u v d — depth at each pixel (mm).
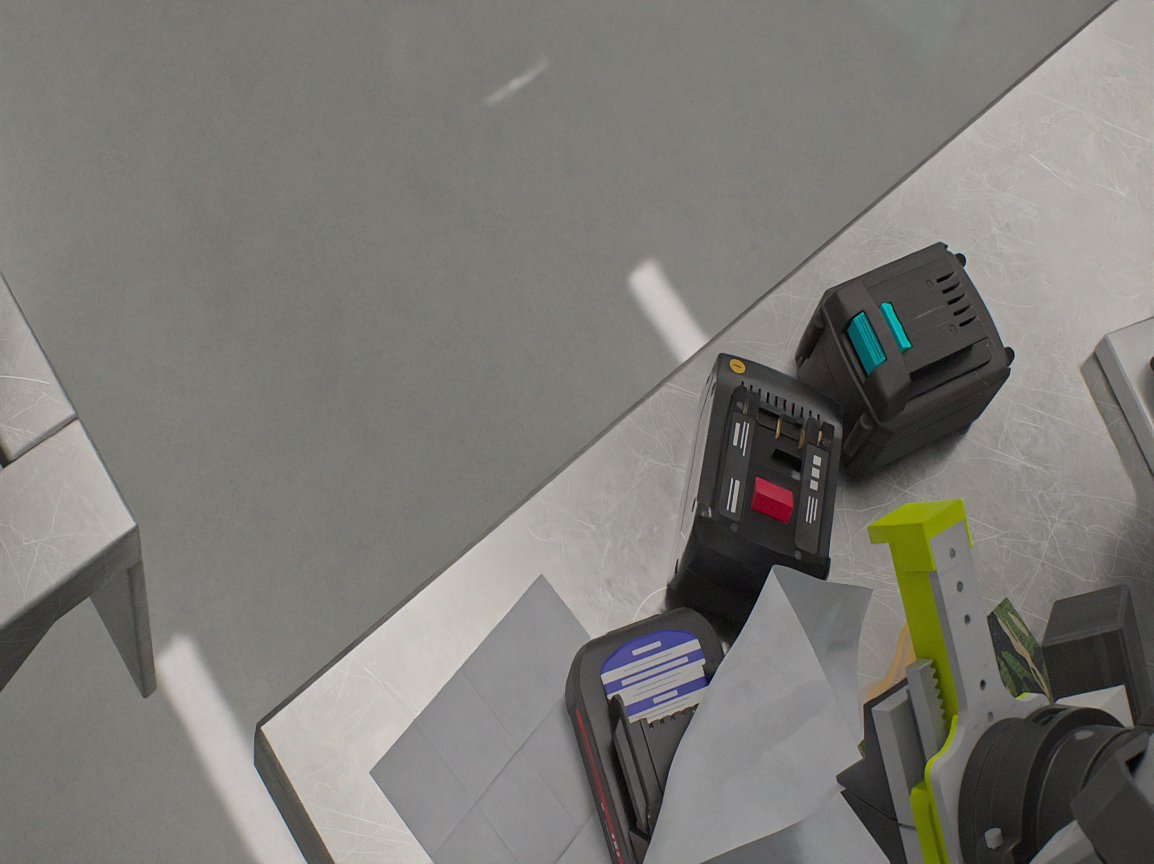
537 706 698
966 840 495
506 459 1764
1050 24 2300
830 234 2023
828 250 854
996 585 786
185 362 1720
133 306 1734
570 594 727
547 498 746
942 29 2240
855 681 738
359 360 1774
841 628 729
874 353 750
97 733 1523
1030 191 911
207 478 1666
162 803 1509
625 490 758
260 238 1812
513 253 1889
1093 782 373
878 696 549
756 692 630
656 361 1871
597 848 677
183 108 1865
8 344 713
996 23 2273
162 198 1804
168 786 1517
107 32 1887
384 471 1720
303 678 1596
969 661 507
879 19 2218
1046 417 840
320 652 1613
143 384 1696
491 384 1802
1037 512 812
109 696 1541
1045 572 796
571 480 753
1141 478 838
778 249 1991
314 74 1934
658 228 1959
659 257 1940
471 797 673
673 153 2018
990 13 2279
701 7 2144
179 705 1554
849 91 2142
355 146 1902
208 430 1691
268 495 1675
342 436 1727
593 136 1999
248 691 1577
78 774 1501
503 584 721
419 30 2005
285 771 659
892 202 881
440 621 705
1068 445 836
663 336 1889
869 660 750
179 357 1721
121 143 1823
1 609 660
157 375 1705
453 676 695
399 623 700
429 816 665
